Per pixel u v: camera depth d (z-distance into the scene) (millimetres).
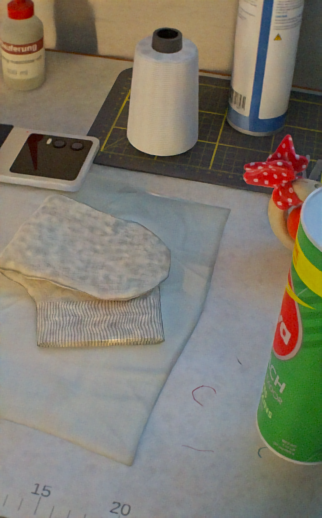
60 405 521
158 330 562
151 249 612
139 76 667
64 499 471
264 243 643
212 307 590
